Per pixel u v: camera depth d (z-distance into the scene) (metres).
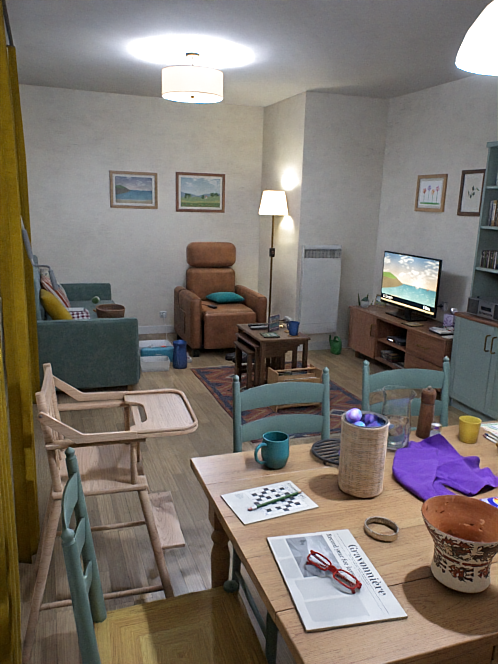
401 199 5.490
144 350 5.216
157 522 2.140
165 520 2.155
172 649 1.377
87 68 4.690
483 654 1.127
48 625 2.051
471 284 4.242
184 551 2.492
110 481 1.945
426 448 1.815
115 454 2.148
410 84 4.912
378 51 3.886
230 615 1.487
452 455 1.775
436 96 4.949
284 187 5.885
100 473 1.999
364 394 2.186
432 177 5.011
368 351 5.366
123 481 1.947
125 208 6.054
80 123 5.725
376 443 1.465
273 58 4.151
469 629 1.056
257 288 6.774
